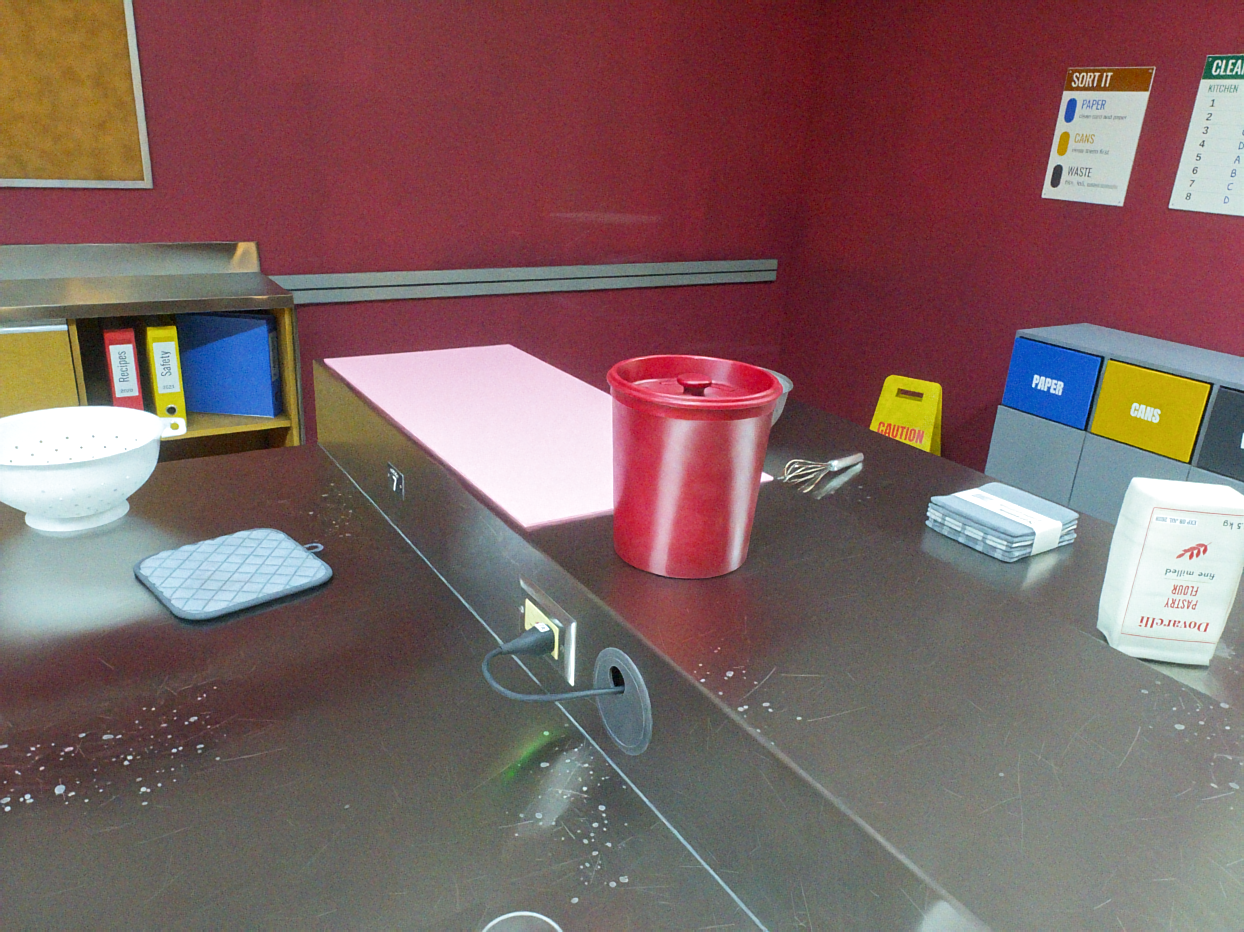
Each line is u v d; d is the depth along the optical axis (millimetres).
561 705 922
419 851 735
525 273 3671
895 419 3540
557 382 1490
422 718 895
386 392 1384
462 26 3266
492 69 3371
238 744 844
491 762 840
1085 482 2872
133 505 1317
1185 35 2830
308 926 662
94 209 2863
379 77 3175
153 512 1299
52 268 2835
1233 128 2751
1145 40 2929
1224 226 2814
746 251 4260
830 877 610
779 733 661
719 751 699
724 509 854
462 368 1537
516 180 3559
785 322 4504
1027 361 2982
